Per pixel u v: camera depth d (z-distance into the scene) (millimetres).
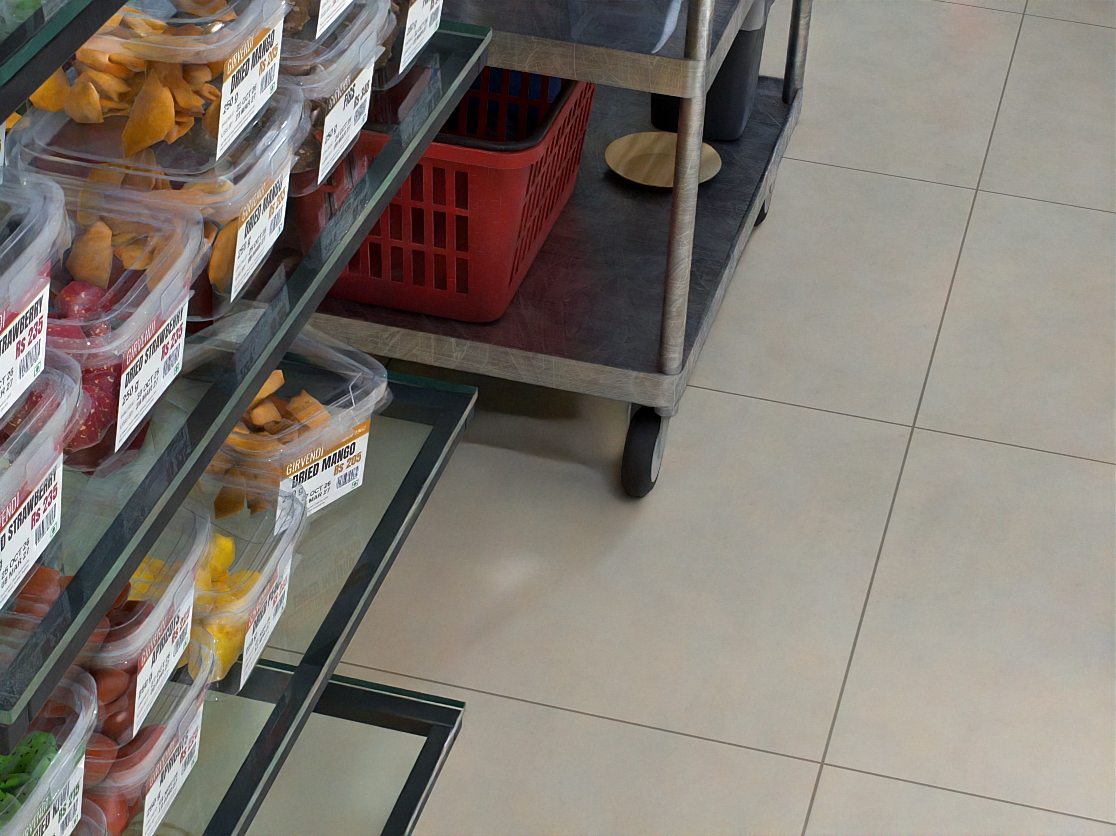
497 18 2488
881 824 2276
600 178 2971
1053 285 3117
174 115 1140
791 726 2385
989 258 3167
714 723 2383
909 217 3247
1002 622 2537
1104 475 2769
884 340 2986
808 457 2770
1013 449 2804
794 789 2310
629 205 2919
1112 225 3257
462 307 2667
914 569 2605
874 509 2692
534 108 3074
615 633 2491
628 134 3071
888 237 3199
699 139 2429
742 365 2923
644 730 2369
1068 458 2794
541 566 2577
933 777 2333
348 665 2428
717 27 2497
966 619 2538
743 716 2394
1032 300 3084
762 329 2993
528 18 2492
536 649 2463
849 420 2836
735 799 2295
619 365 2584
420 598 2522
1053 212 3279
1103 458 2797
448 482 2695
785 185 3303
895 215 3249
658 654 2466
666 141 3034
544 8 2514
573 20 2493
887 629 2518
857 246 3175
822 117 3477
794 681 2442
